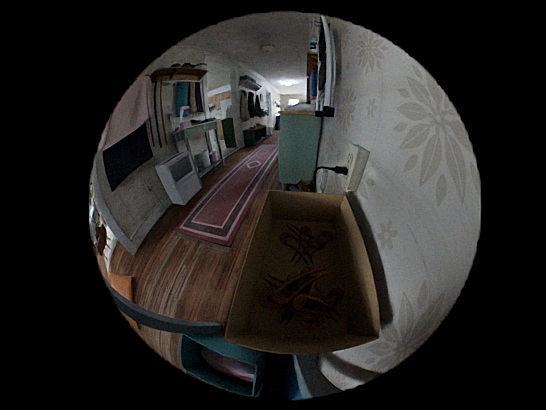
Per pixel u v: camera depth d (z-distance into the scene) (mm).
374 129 184
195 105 1027
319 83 452
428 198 77
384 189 172
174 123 885
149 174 752
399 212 131
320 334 136
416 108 59
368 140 216
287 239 309
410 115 77
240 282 138
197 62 561
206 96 1181
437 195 62
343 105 338
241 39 499
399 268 108
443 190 52
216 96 3224
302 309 157
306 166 1058
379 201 187
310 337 133
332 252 276
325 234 306
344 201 282
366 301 124
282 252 280
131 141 353
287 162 1058
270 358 258
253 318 163
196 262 646
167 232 802
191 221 920
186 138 964
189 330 174
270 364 225
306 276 208
